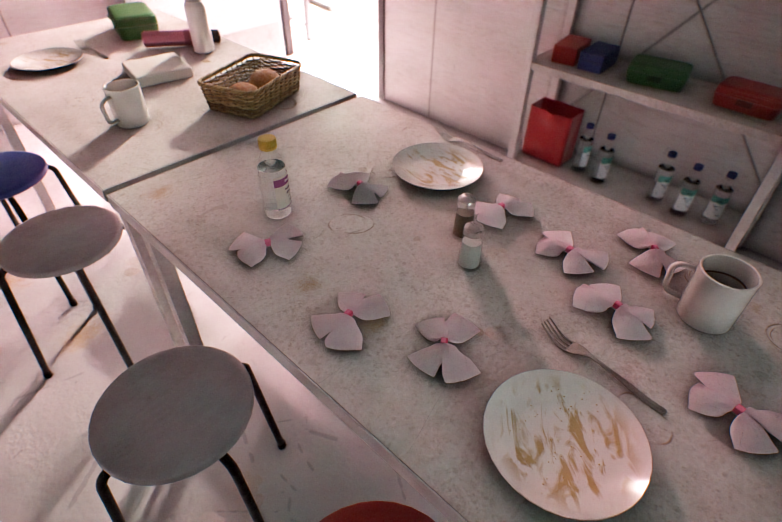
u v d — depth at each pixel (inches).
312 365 28.03
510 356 28.68
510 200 39.40
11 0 103.23
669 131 83.48
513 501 22.53
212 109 52.17
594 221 38.61
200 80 50.76
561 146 88.54
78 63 62.14
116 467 35.35
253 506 40.53
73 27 72.82
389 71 121.36
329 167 44.16
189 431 37.43
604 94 88.06
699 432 25.22
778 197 77.02
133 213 38.63
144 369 41.60
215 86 49.45
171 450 36.28
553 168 90.80
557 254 34.98
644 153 88.06
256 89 48.99
